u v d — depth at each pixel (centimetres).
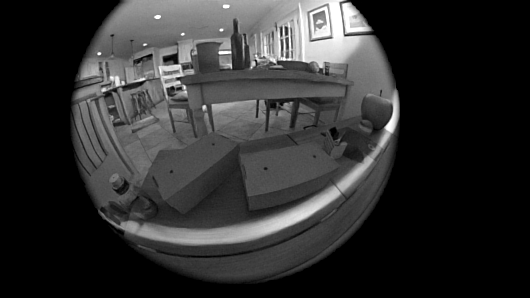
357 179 20.4
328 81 53.6
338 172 26.0
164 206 21.2
